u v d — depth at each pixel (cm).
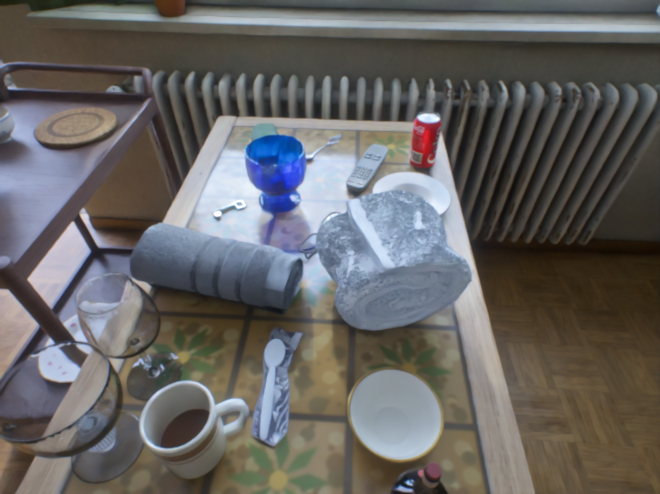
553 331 143.9
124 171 158.3
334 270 62.9
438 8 122.2
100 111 103.6
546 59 121.2
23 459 113.7
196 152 137.2
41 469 51.0
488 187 136.8
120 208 171.8
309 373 60.2
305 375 60.0
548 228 147.1
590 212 140.9
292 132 109.7
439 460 52.0
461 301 69.7
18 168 87.8
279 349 62.6
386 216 61.6
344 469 51.1
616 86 125.6
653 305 152.4
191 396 50.8
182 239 66.7
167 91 122.5
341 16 118.4
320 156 101.5
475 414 56.4
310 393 58.1
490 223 147.7
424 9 122.6
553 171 134.0
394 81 118.8
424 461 51.9
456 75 125.7
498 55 121.1
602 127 119.3
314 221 84.2
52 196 81.1
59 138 94.3
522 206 144.5
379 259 55.9
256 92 118.1
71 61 129.7
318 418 55.6
